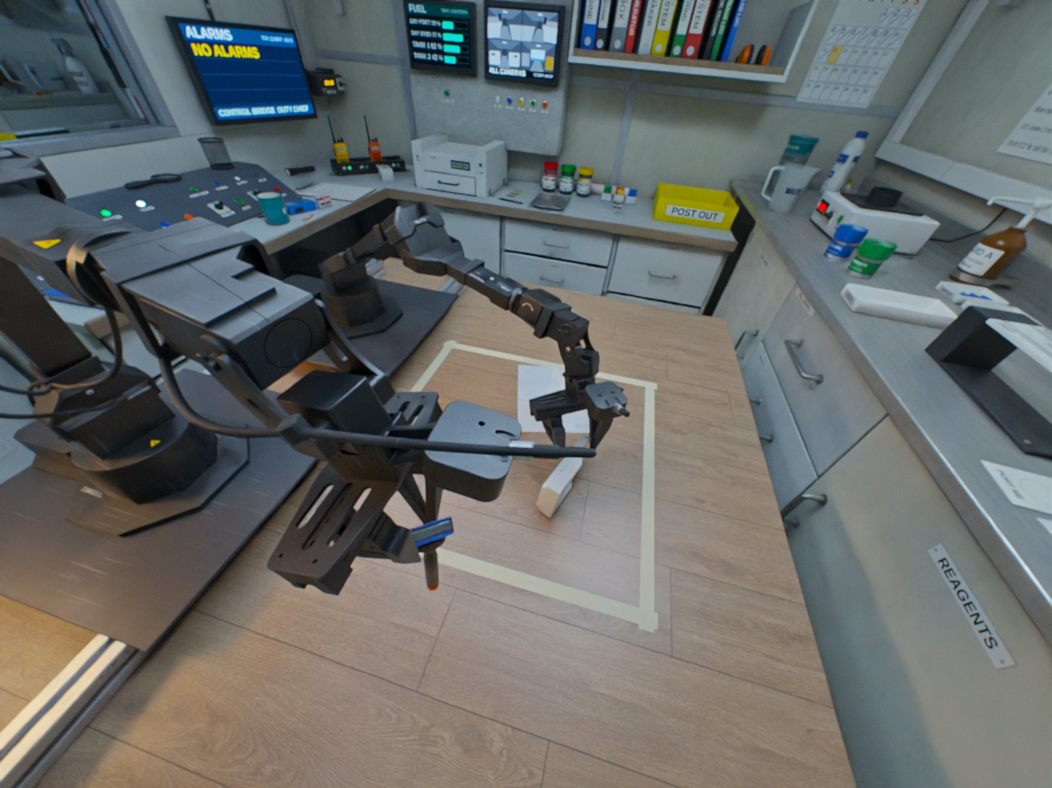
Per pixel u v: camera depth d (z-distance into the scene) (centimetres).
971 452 53.6
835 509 73.5
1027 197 100.9
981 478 50.1
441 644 44.9
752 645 47.2
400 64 189.6
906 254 115.8
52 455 51.4
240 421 62.4
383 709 40.1
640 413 77.4
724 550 56.4
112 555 45.4
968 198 121.7
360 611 46.9
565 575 52.0
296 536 21.0
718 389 85.2
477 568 51.8
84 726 37.3
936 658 49.8
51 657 41.4
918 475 58.0
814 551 76.6
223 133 160.2
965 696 45.7
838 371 81.5
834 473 75.9
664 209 171.1
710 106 171.6
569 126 189.8
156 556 45.7
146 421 48.7
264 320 16.5
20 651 41.6
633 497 62.2
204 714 38.8
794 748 40.2
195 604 46.2
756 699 43.1
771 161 179.3
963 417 59.4
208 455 53.8
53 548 45.5
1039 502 47.5
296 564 19.5
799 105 164.0
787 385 100.3
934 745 47.8
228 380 17.1
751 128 173.1
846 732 60.5
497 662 44.0
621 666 44.6
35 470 53.0
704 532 58.4
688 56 143.8
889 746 53.4
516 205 176.3
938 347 71.1
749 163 181.9
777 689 44.0
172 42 136.6
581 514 59.2
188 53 135.5
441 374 82.1
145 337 18.4
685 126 178.5
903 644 54.6
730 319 153.4
